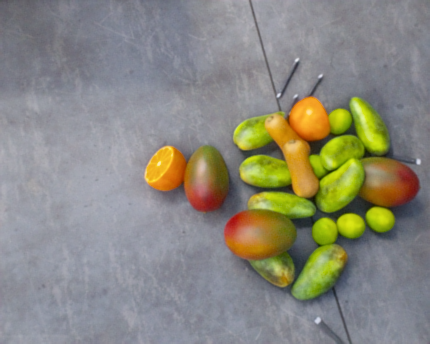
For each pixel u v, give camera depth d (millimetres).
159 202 904
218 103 957
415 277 891
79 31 981
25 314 850
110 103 947
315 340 858
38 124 931
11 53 963
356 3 1020
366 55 993
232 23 999
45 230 884
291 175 864
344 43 998
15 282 862
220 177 820
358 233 850
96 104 946
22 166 911
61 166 914
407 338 866
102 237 885
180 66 972
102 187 907
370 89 976
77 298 859
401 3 1023
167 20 995
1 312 850
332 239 854
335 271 833
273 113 928
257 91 966
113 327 849
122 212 897
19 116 933
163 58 975
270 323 861
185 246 887
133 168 918
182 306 862
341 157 844
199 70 972
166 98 955
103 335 846
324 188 859
